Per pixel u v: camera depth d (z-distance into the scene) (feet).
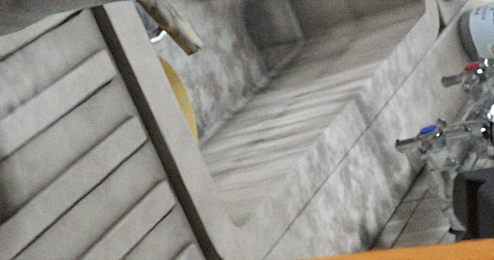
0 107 2.459
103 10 2.775
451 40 4.614
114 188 2.718
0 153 2.402
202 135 4.011
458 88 4.570
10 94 2.493
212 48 4.181
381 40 4.335
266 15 4.562
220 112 4.137
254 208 3.168
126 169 2.770
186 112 3.623
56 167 2.565
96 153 2.658
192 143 2.954
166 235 2.848
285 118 3.871
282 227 3.237
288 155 3.485
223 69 4.214
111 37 2.798
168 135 2.873
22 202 2.454
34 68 2.573
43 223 2.465
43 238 2.485
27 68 2.554
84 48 2.734
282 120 3.863
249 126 3.956
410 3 4.503
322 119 3.692
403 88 4.129
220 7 4.286
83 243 2.588
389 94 4.020
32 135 2.495
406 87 4.153
